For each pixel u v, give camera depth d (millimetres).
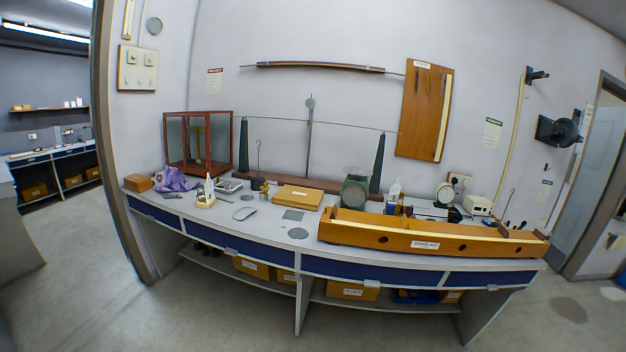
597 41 498
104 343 511
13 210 503
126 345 566
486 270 545
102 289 793
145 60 756
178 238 1312
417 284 632
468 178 1030
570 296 908
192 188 936
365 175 895
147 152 985
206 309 1000
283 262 699
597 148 951
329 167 1214
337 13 916
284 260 694
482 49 805
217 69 1136
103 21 456
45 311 452
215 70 1141
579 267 1006
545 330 717
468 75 882
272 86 1121
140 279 994
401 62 950
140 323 723
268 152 1255
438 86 935
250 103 1176
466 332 845
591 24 477
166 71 974
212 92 1194
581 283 1001
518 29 685
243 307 1095
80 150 1671
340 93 1070
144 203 794
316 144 1186
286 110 1153
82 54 1543
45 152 1168
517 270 520
